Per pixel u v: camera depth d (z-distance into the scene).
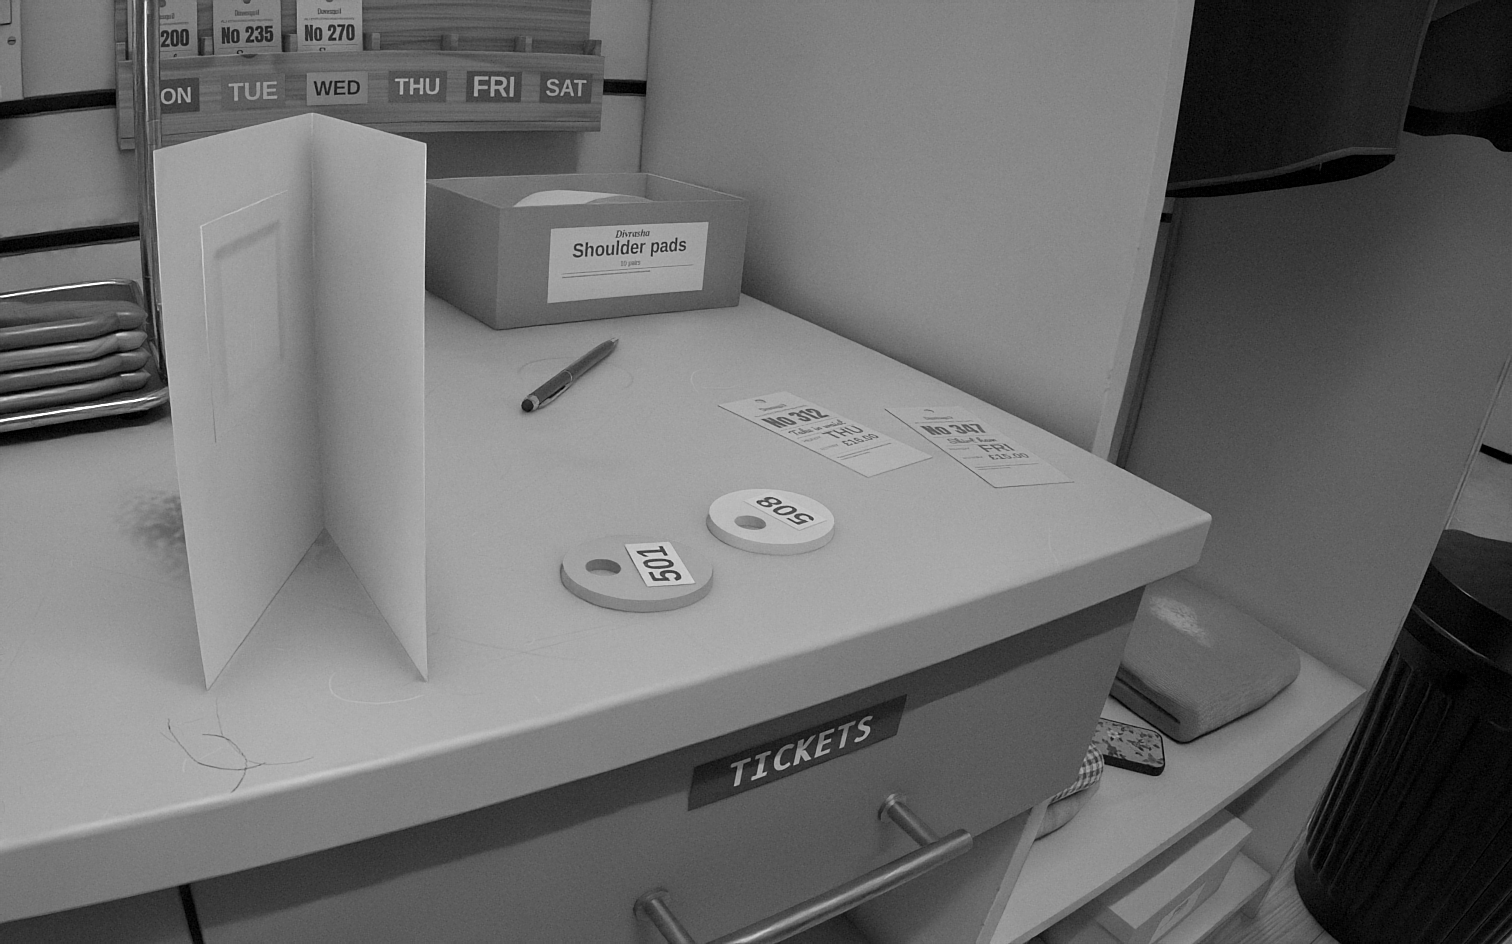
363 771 0.262
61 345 0.434
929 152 0.585
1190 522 0.429
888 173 0.620
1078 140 0.487
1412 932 1.147
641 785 0.333
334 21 0.697
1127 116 0.457
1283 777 1.253
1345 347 1.097
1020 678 0.425
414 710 0.284
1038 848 0.886
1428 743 1.094
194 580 0.268
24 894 0.228
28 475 0.406
